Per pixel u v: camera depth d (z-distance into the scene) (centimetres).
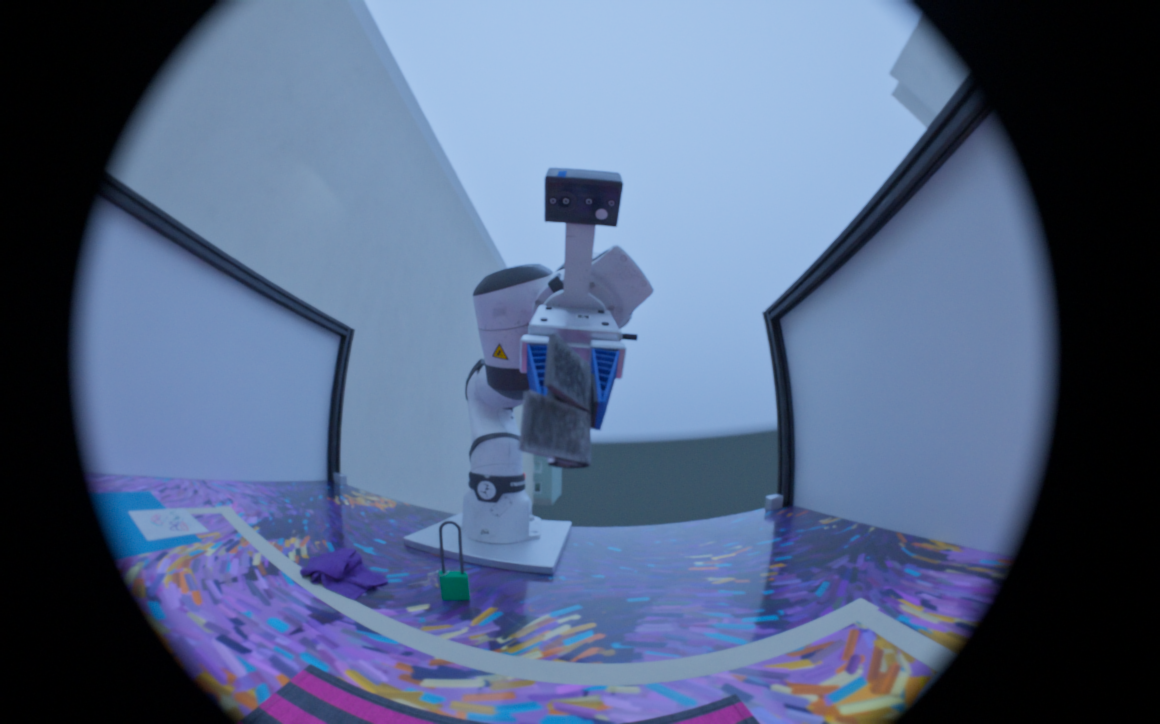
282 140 49.6
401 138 119.7
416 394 157.8
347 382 103.1
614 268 28.6
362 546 36.0
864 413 35.6
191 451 26.0
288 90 41.4
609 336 21.7
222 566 11.5
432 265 175.2
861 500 31.6
